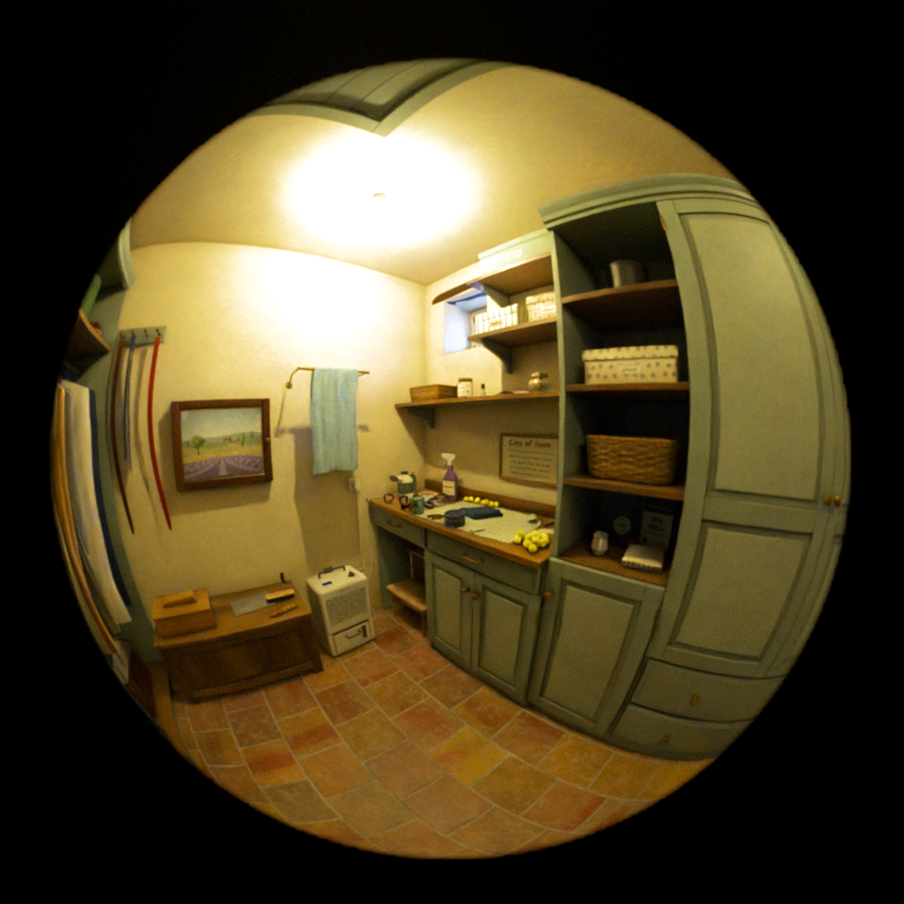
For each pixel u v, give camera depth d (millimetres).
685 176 431
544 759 822
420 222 1286
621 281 850
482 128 629
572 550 1093
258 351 1393
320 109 417
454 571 1404
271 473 1458
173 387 1091
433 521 1492
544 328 1242
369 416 1927
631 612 811
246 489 1423
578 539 1183
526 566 1097
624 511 1141
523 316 1332
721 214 428
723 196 375
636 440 856
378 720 1075
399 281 1957
